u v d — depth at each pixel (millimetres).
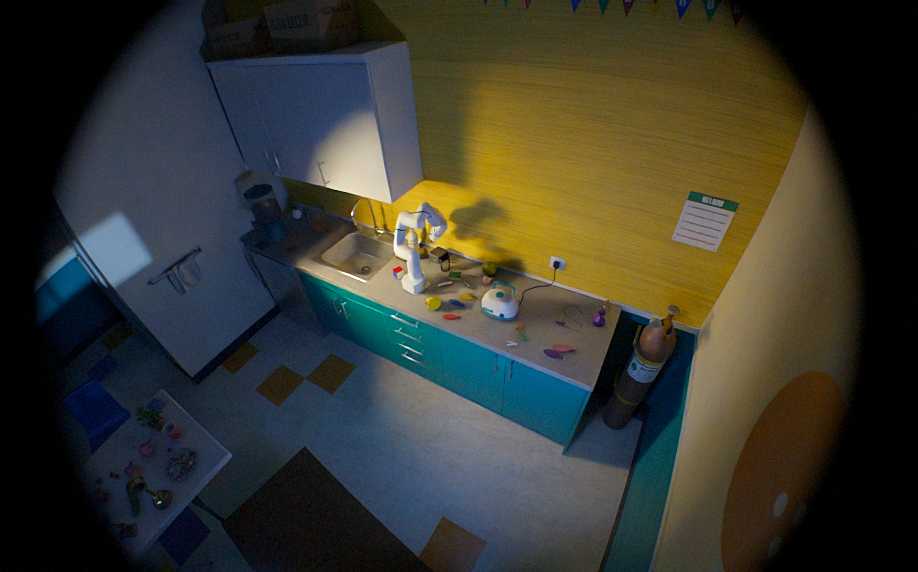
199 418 2704
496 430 2528
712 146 1331
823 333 693
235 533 1715
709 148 1342
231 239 2826
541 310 2085
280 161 2341
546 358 1844
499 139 1815
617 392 2240
